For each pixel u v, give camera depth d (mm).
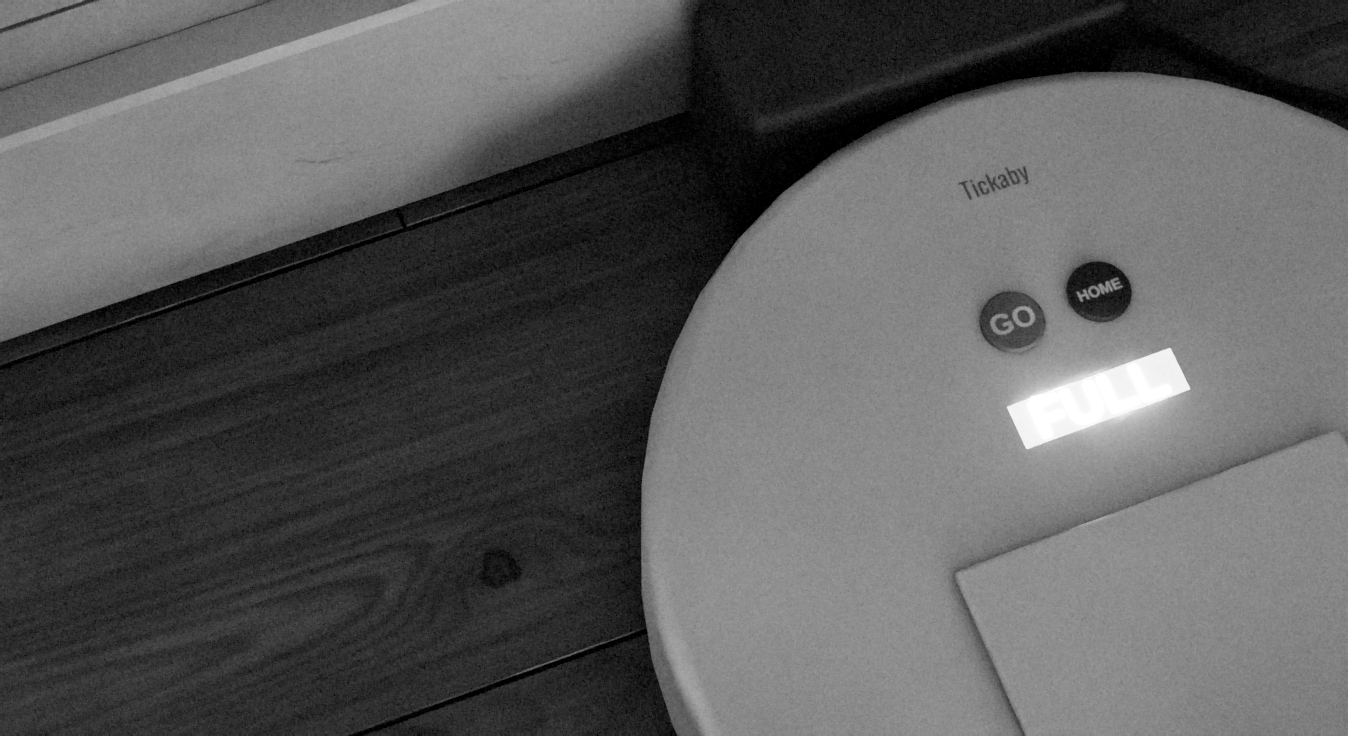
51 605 865
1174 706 770
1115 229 836
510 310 910
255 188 866
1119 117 852
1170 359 818
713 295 825
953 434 808
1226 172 845
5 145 779
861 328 821
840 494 799
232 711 853
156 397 895
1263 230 837
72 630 862
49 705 852
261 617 865
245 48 791
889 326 821
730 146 866
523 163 927
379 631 864
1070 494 801
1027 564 787
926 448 806
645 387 900
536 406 896
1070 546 789
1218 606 782
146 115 793
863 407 810
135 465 885
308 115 833
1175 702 771
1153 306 826
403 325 907
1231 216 838
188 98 794
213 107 805
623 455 890
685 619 783
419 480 885
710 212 926
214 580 870
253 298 910
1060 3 853
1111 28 865
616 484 886
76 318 906
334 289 912
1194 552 789
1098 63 889
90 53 785
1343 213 840
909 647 781
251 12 796
